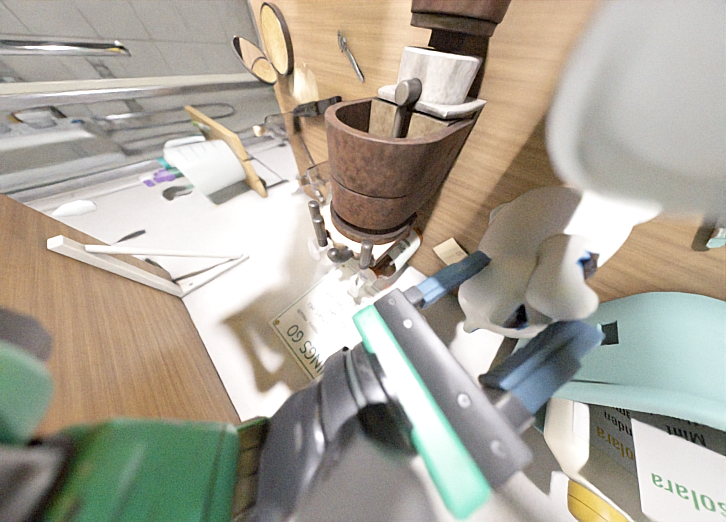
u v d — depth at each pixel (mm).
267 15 233
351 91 229
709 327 114
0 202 171
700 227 117
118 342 166
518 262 100
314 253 261
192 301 313
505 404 62
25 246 160
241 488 60
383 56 181
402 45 165
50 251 177
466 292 117
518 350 83
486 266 111
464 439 55
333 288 341
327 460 52
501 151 163
